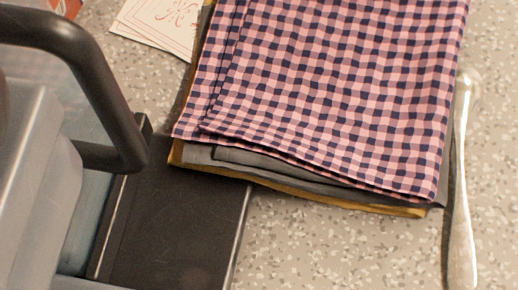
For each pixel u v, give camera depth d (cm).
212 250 35.8
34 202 14.3
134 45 41.9
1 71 12.2
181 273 35.5
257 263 36.9
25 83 14.0
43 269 15.2
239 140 35.9
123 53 41.7
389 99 37.9
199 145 36.3
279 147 35.2
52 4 37.3
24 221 13.9
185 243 36.0
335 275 36.4
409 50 38.7
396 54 38.8
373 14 39.9
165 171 37.5
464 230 36.1
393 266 36.3
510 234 36.4
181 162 36.7
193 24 41.8
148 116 40.2
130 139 26.6
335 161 35.8
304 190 36.3
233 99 38.1
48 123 14.2
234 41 39.8
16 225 13.6
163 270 35.6
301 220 37.5
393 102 37.8
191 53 41.1
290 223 37.5
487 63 39.8
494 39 40.3
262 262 36.9
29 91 13.9
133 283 35.5
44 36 20.6
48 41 20.7
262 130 36.3
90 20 42.7
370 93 38.2
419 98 37.3
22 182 13.5
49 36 20.7
